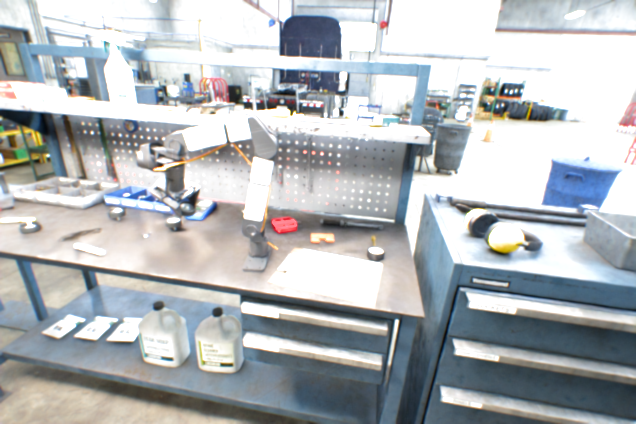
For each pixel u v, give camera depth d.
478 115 18.864
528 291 0.816
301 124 1.063
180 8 18.471
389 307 0.855
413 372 1.173
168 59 1.298
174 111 1.209
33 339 1.483
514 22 21.025
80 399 1.454
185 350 1.414
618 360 0.827
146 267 0.964
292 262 1.014
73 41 13.112
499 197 4.710
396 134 1.014
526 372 0.889
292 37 11.918
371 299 0.875
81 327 1.569
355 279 0.961
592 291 0.788
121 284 2.257
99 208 1.355
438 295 0.943
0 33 6.711
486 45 16.671
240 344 1.366
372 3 16.815
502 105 22.066
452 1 16.211
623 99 21.609
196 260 1.017
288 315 0.903
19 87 1.256
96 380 1.548
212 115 1.158
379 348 0.937
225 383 1.328
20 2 6.471
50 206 1.344
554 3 20.315
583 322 0.767
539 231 1.045
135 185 1.583
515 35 21.278
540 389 0.903
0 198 1.507
